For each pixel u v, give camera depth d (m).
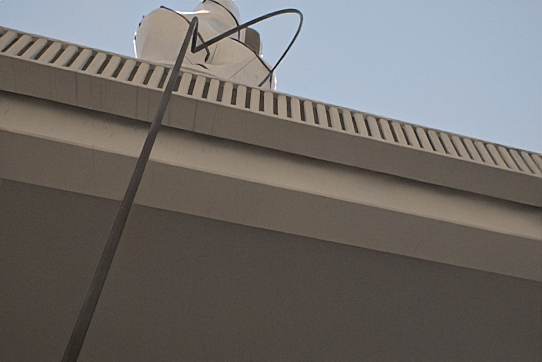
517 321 0.562
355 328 0.573
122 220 0.198
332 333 0.579
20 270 0.514
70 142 0.353
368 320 0.563
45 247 0.492
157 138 0.383
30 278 0.522
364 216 0.395
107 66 0.371
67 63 0.365
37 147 0.355
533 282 0.519
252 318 0.562
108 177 0.372
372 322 0.565
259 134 0.384
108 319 0.566
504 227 0.410
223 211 0.393
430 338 0.584
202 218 0.465
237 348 0.600
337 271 0.511
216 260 0.502
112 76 0.367
